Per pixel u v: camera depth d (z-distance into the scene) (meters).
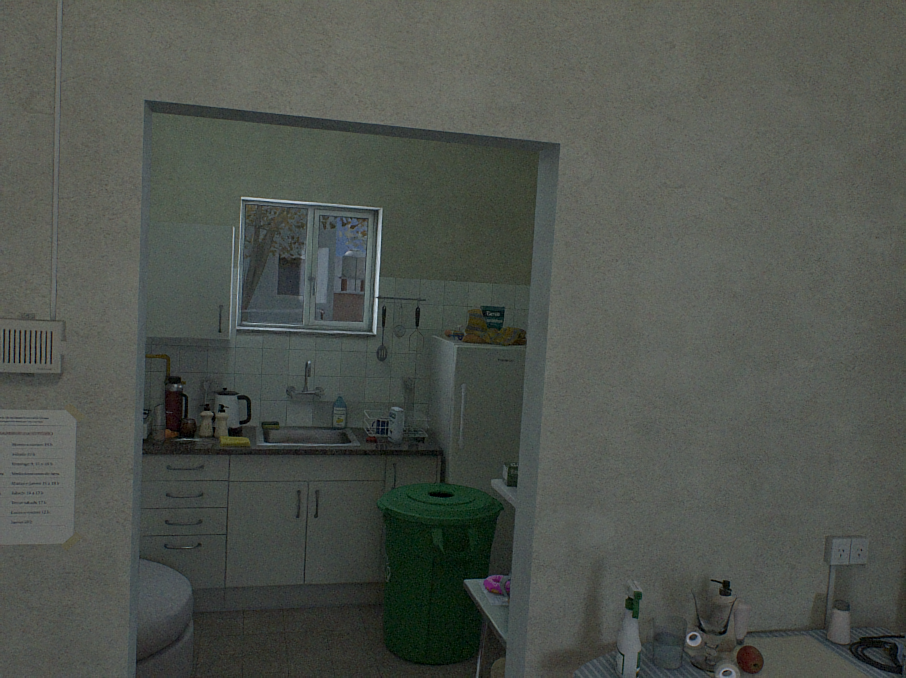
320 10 1.819
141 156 1.756
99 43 1.716
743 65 2.086
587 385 2.059
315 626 4.097
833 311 2.217
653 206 2.059
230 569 4.142
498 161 4.881
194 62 1.765
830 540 2.255
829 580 2.284
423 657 3.735
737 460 2.185
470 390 4.297
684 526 2.163
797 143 2.144
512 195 4.922
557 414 2.046
